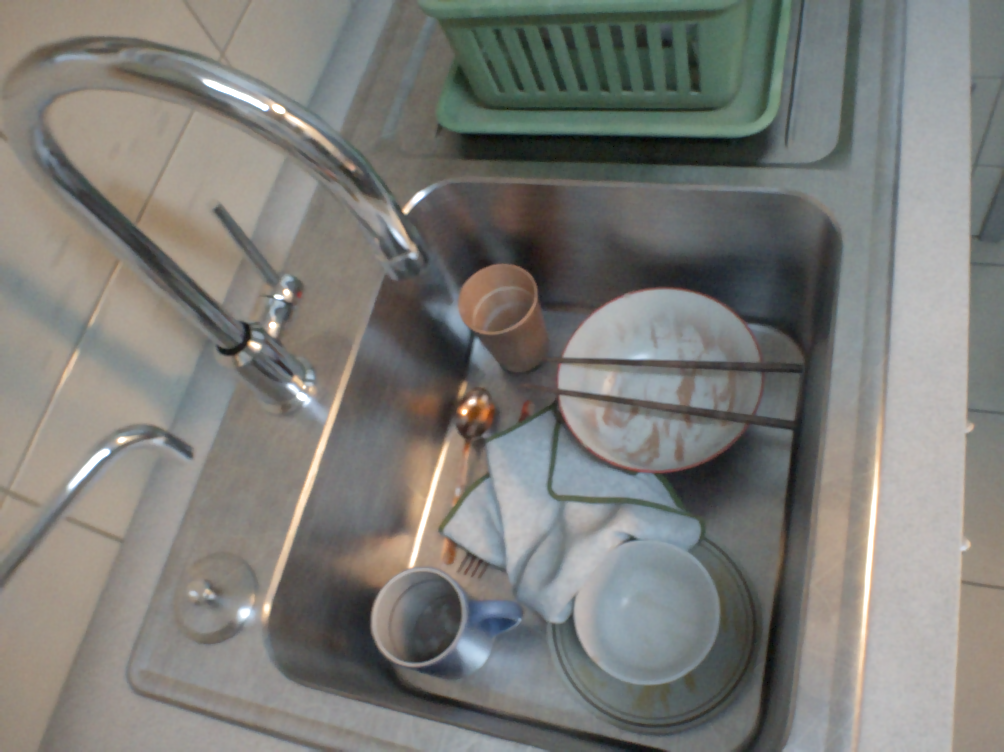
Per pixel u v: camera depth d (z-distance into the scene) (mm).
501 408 841
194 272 705
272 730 555
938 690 471
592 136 725
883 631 492
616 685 688
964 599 1274
